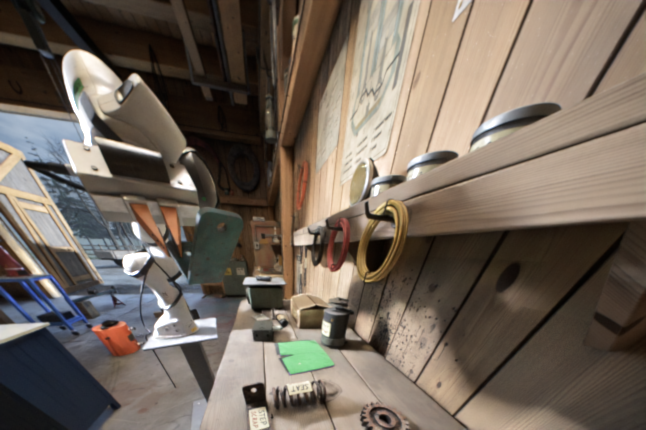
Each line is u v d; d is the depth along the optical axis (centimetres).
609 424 23.2
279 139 170.4
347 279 90.5
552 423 28.0
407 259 52.4
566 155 12.8
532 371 29.6
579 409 25.4
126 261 65.9
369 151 63.6
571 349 25.5
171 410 143.6
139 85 20.0
